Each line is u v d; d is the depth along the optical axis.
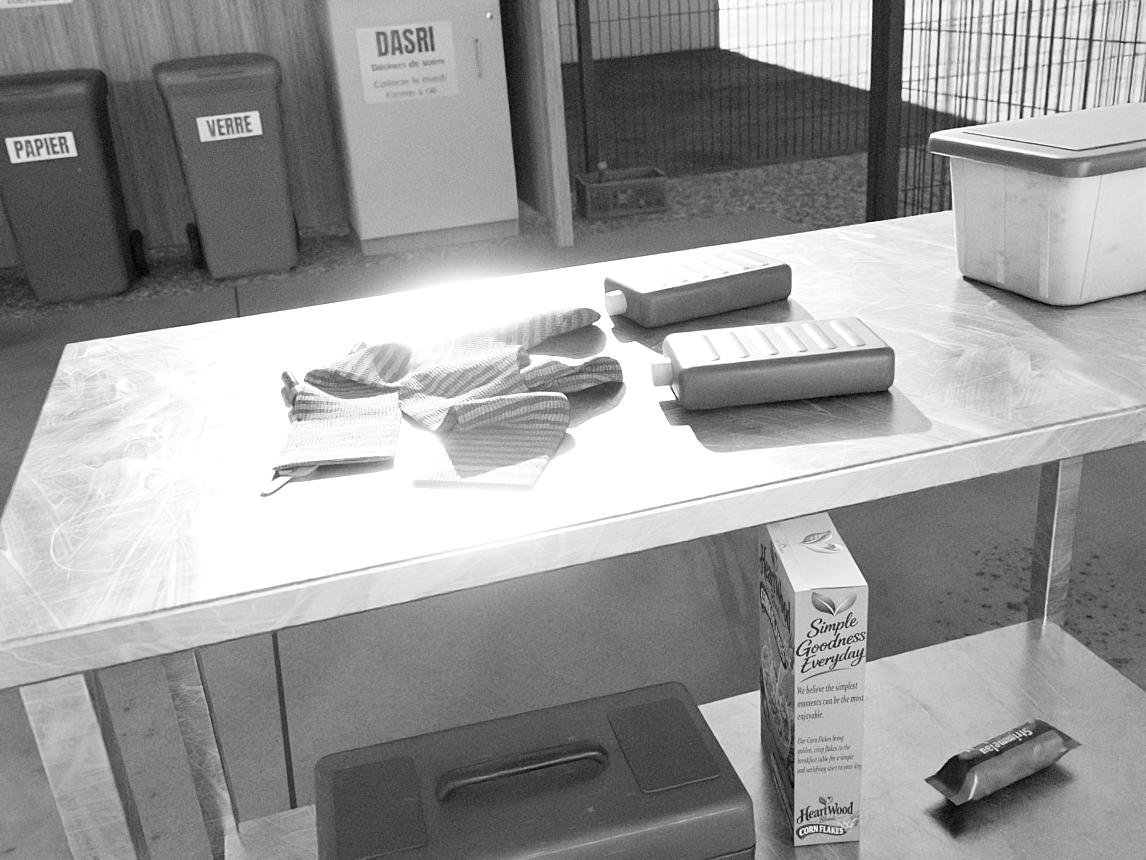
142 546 0.691
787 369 0.812
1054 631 1.541
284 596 0.636
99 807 0.674
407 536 0.676
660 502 0.693
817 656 1.118
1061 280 0.964
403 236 5.028
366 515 0.707
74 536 0.710
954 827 1.221
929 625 2.040
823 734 1.156
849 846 1.207
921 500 2.487
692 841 1.028
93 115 4.367
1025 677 1.453
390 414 0.855
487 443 0.789
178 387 0.960
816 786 1.182
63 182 4.432
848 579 1.101
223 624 0.631
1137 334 0.902
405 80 4.752
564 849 0.999
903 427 0.769
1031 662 1.481
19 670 0.606
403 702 1.946
